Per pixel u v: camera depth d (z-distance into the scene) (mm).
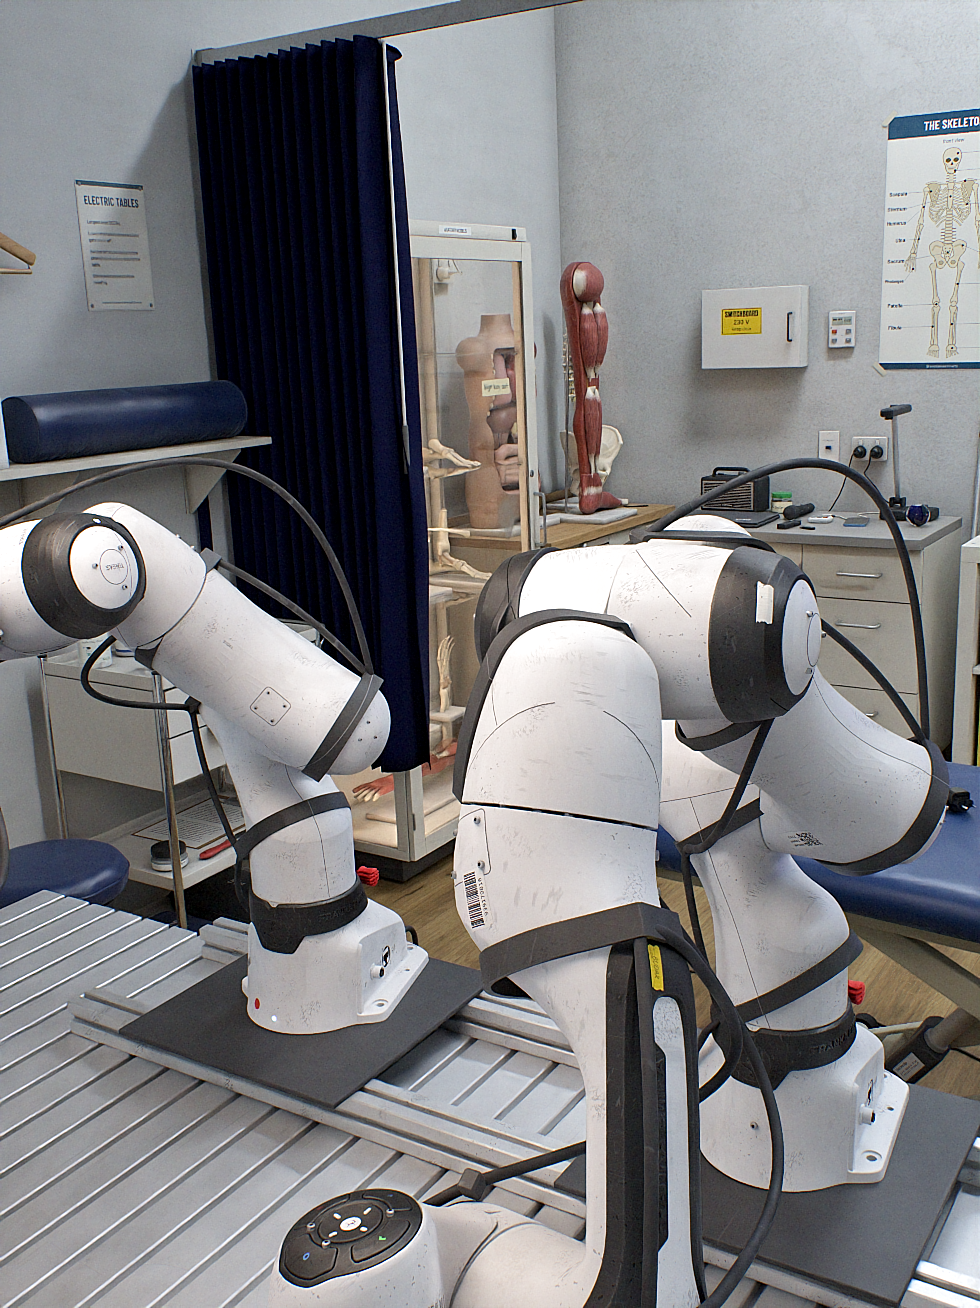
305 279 3335
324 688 1279
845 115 4370
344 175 3173
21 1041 1487
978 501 4364
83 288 3184
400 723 3490
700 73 4596
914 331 4403
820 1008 1090
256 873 1384
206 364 3547
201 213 3480
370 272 3216
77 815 3323
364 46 3092
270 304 3418
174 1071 1414
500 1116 1321
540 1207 1188
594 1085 645
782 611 750
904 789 1003
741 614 748
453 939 3525
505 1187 1196
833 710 993
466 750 751
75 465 2918
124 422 3080
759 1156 1114
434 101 4281
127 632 1209
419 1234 628
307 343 3366
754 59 4487
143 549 1181
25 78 2994
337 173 3211
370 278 3218
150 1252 1140
